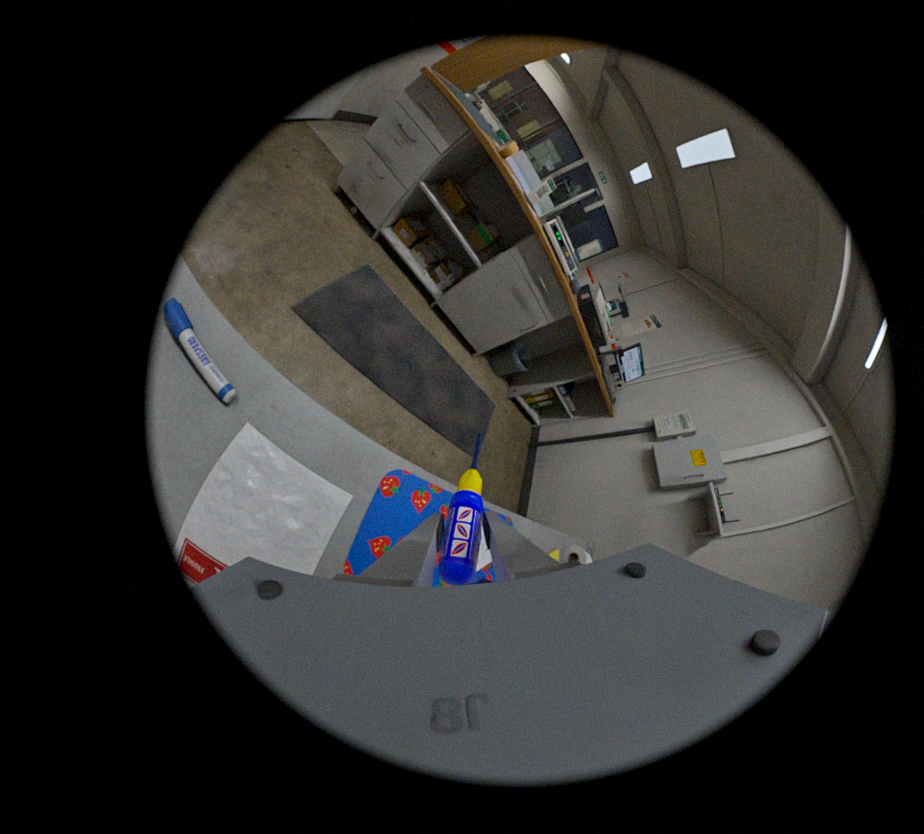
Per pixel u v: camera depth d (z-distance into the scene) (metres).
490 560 0.311
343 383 0.747
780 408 0.937
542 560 0.075
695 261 2.326
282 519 0.121
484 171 0.892
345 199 0.707
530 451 2.049
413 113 0.358
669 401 1.558
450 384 1.321
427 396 1.142
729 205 1.038
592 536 1.252
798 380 0.880
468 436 1.373
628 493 1.310
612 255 4.774
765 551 0.604
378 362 0.906
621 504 1.289
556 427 2.073
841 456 0.456
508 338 1.360
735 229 1.164
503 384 1.915
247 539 0.084
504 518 0.423
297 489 0.143
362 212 0.749
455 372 1.383
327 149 0.480
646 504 1.197
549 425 2.142
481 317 1.262
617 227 4.155
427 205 0.979
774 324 1.192
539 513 1.569
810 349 0.707
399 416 0.970
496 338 1.377
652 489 1.234
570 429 1.960
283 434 0.143
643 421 1.590
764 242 0.882
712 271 1.992
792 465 0.723
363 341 0.846
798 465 0.693
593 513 1.353
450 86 0.295
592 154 2.858
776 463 0.807
